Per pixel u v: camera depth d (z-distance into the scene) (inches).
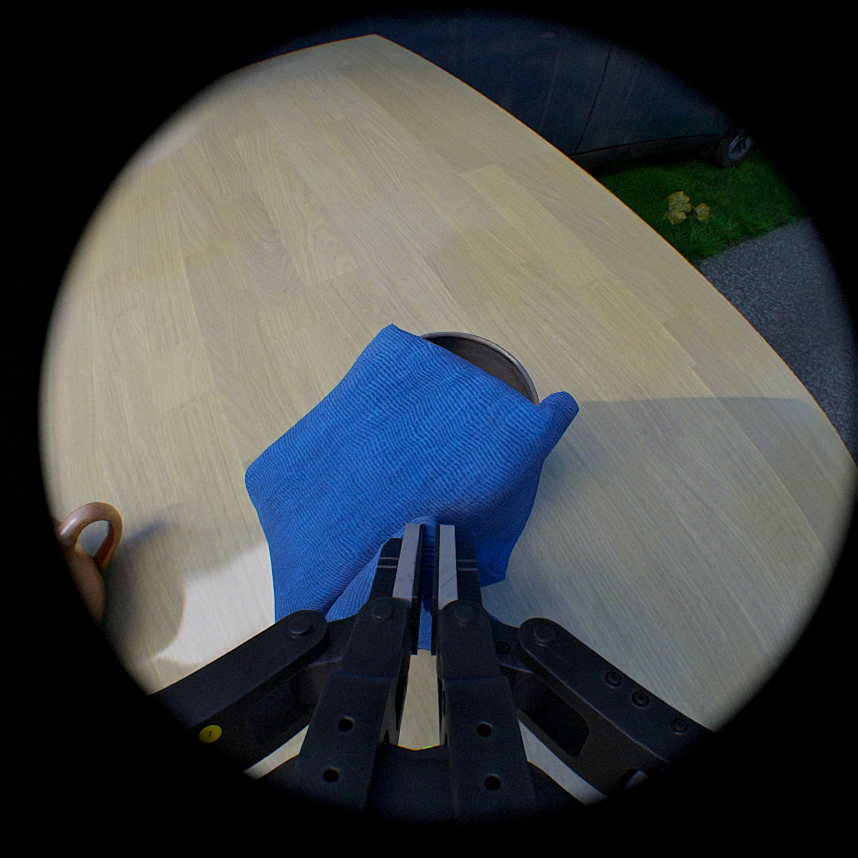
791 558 9.65
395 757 2.13
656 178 72.74
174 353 11.52
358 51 23.71
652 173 73.31
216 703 2.25
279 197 15.11
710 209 69.49
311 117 18.40
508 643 3.25
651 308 13.40
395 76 21.25
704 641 8.68
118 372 11.11
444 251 14.01
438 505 5.71
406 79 21.05
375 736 2.04
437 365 6.09
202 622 8.31
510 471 5.73
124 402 10.67
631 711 2.38
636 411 11.49
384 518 5.73
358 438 5.95
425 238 14.28
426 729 7.69
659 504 10.24
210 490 9.73
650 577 9.37
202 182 15.61
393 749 2.18
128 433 10.25
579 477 10.47
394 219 14.69
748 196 73.07
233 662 2.63
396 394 6.03
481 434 5.68
